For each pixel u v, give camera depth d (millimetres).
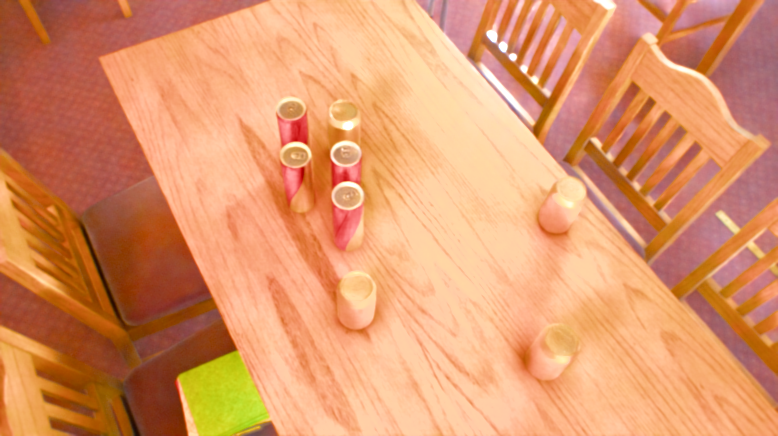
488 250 1176
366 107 1349
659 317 1119
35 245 1185
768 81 2496
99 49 2409
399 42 1460
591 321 1109
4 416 864
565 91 1614
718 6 2727
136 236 1467
